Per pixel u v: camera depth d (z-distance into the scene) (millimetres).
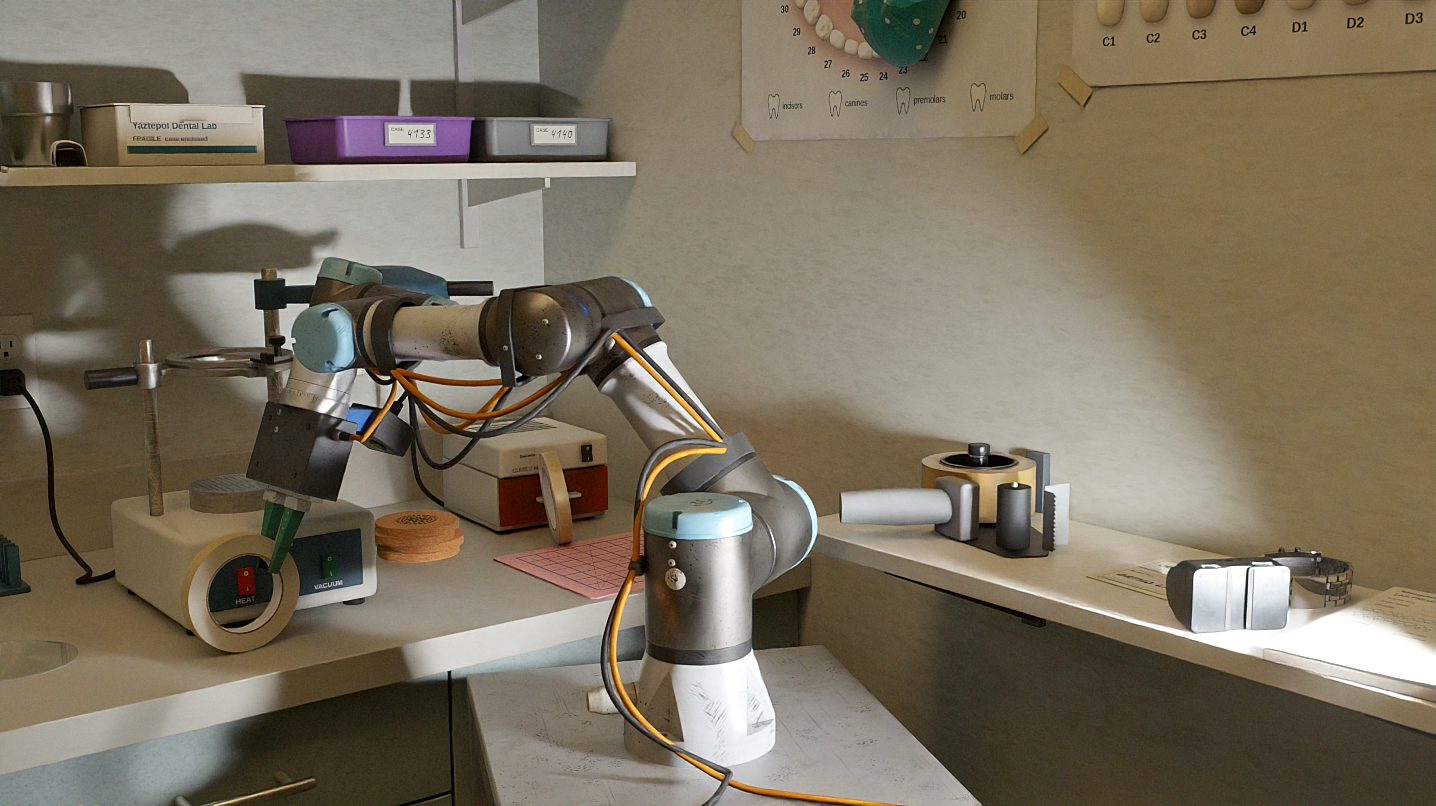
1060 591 1272
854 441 1776
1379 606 1186
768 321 1876
